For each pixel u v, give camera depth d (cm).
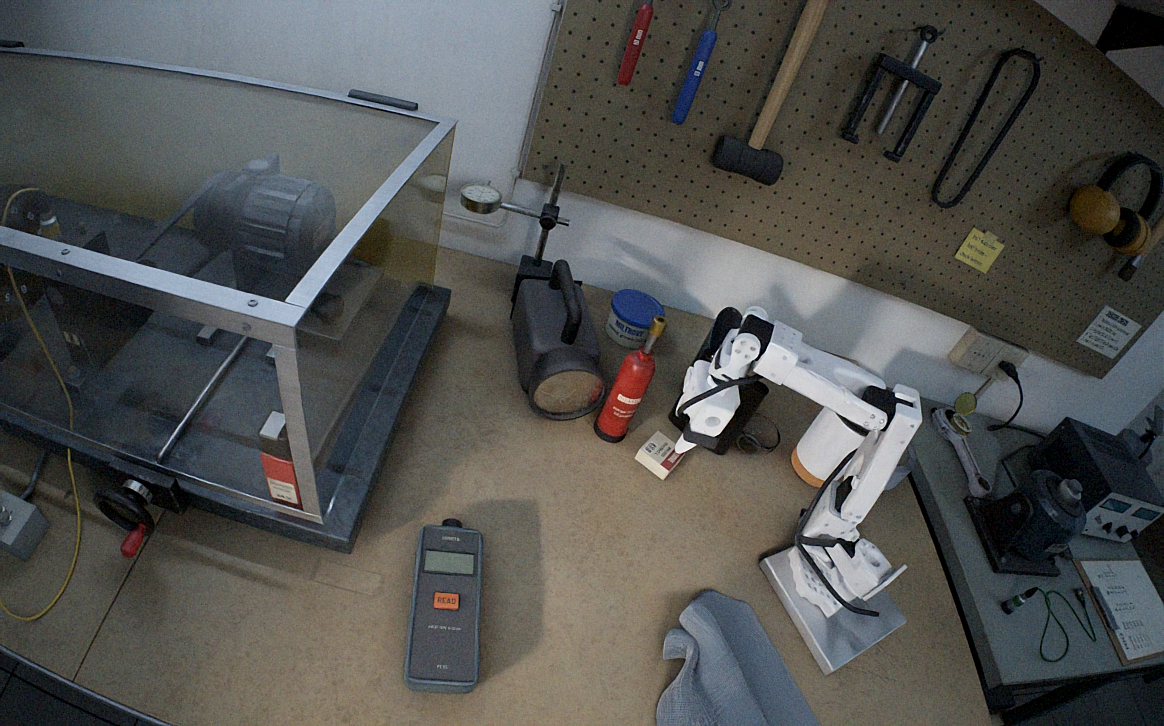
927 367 101.6
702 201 79.9
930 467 88.1
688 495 64.4
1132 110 61.2
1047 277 82.7
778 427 78.4
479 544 49.0
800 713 45.9
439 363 69.1
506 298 83.1
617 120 72.7
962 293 86.7
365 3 65.0
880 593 58.0
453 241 89.6
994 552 74.1
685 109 66.7
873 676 51.2
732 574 57.4
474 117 75.8
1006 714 100.1
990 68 62.0
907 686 50.9
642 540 57.9
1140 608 73.4
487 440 62.2
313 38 68.0
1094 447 85.6
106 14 62.6
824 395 45.6
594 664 46.2
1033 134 67.0
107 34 64.8
